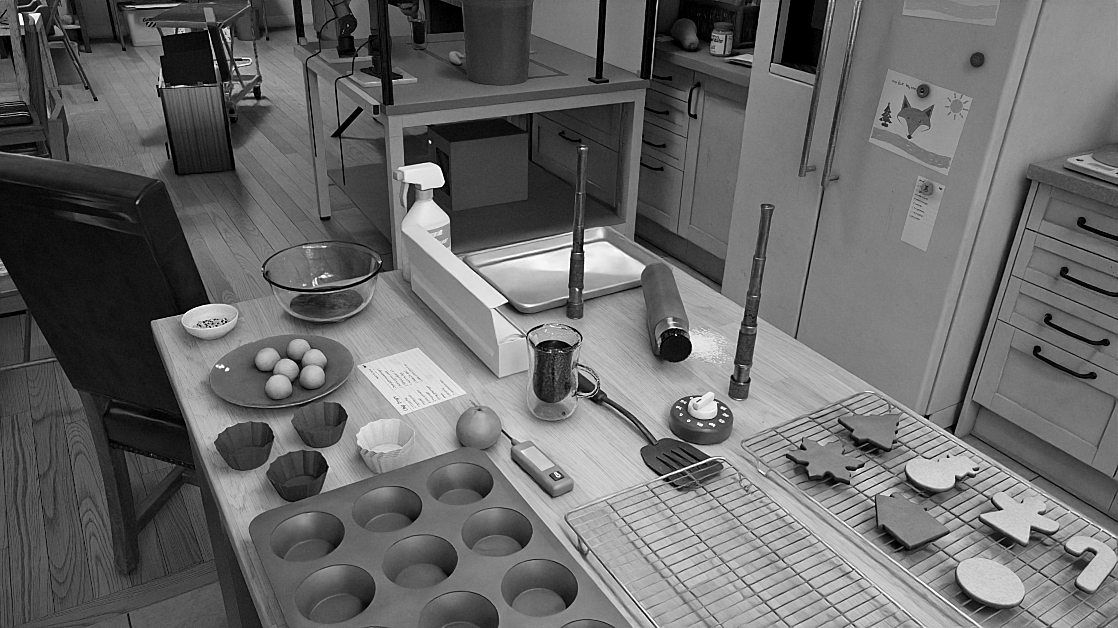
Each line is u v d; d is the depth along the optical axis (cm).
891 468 107.7
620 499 103.7
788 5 273.7
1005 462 262.7
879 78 245.8
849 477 104.6
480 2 305.8
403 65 345.4
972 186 228.4
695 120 347.4
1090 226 223.8
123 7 734.0
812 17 270.9
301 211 424.4
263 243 388.8
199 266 365.6
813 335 291.1
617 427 116.8
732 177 337.3
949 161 232.5
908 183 245.3
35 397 276.3
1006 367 253.6
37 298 170.7
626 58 349.5
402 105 292.7
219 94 452.6
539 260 163.8
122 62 695.1
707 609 86.6
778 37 277.2
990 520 98.5
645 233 406.3
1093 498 245.6
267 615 86.4
